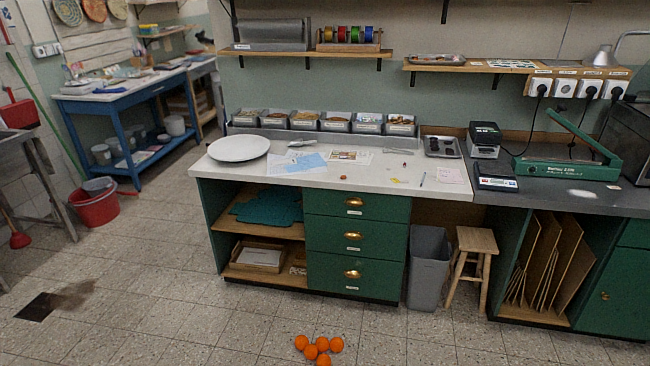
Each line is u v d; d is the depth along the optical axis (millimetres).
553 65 1632
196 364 1819
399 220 1711
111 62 3534
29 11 2743
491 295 1988
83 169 3348
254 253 2361
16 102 2673
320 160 1833
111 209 2916
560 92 1600
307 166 1777
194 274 2381
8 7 2596
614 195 1492
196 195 3264
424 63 1723
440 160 1810
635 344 1866
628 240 1520
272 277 2177
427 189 1566
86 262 2505
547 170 1619
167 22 4337
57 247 2656
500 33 1771
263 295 2209
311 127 2025
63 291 2271
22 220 2682
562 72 1590
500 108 1950
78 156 3283
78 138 3196
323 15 1898
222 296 2208
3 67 2595
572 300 1840
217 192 2077
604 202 1448
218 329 1999
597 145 1539
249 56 2095
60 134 3081
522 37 1761
